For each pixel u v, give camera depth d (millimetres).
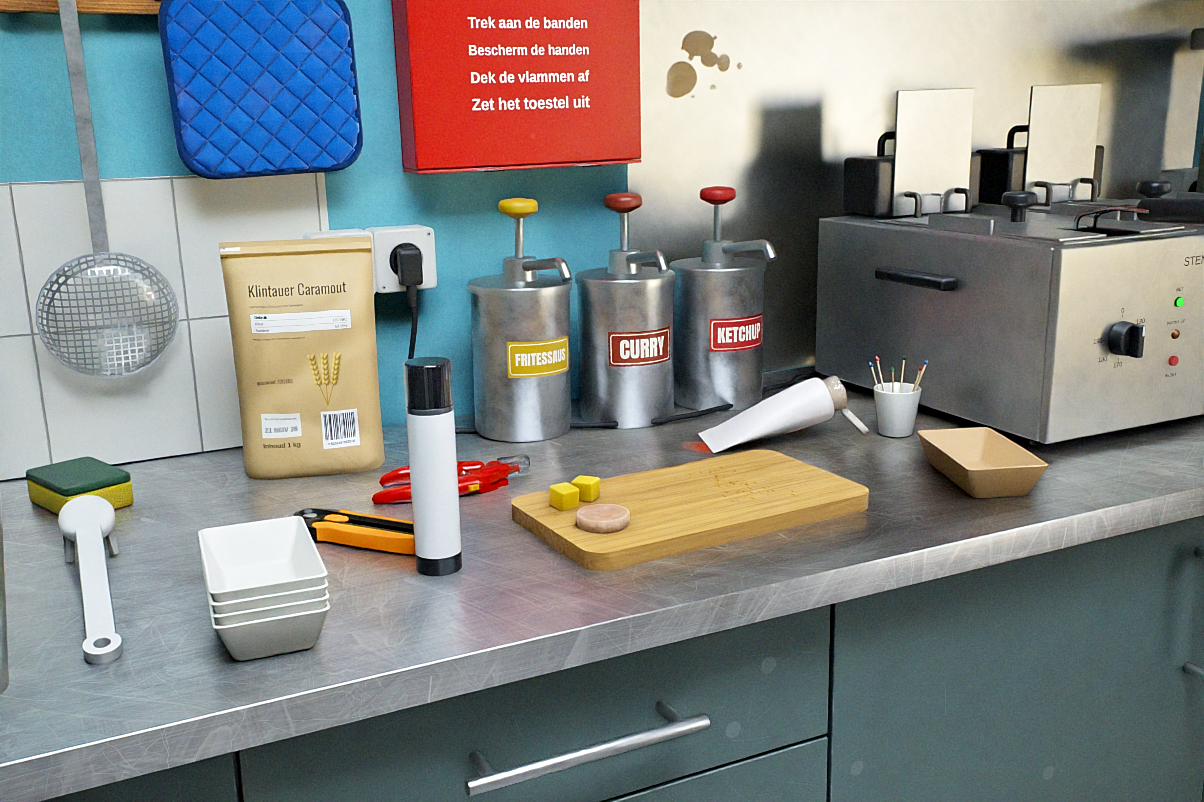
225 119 1227
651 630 905
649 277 1360
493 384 1337
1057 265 1207
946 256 1346
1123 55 1818
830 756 1073
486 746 910
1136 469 1206
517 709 915
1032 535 1064
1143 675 1238
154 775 801
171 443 1320
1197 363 1325
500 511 1127
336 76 1266
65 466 1192
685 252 1560
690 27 1493
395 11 1316
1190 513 1152
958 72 1690
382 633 876
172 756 762
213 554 925
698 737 999
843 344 1535
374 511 1136
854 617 1047
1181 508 1144
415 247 1346
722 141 1548
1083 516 1088
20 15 1177
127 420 1295
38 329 1213
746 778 1032
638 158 1438
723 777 1021
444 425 949
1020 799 1196
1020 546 1061
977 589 1106
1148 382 1298
